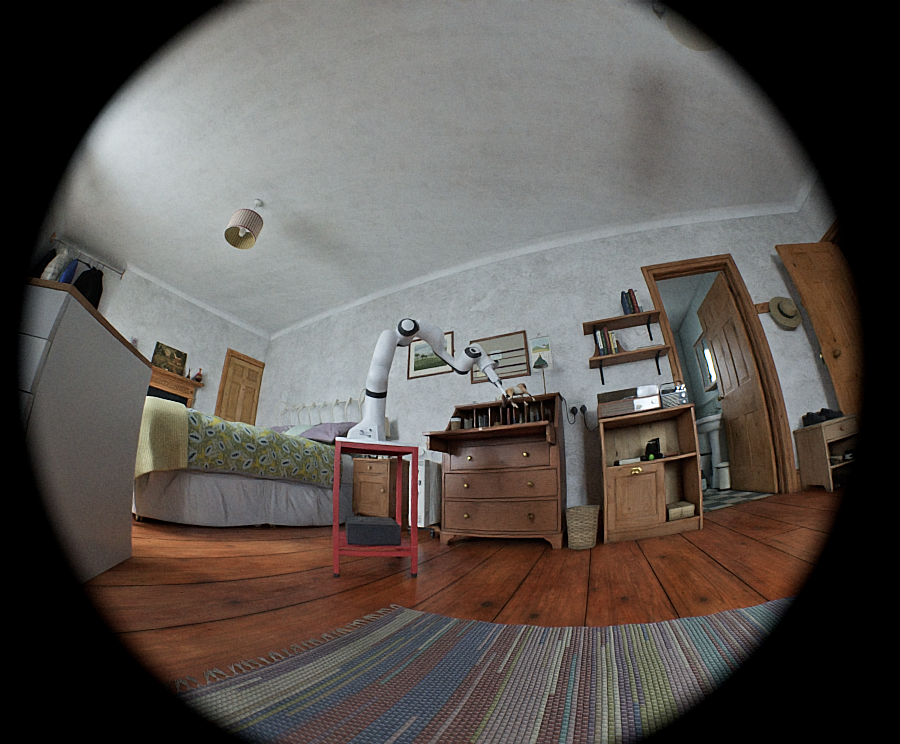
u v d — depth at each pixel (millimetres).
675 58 846
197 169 1627
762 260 1589
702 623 386
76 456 387
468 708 310
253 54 942
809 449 985
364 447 1283
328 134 1643
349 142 1735
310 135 1623
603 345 2045
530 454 1791
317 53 1049
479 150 1842
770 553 546
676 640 368
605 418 1672
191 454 1306
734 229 1786
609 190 2031
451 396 2725
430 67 1225
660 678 273
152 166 1424
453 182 2146
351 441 1271
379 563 1324
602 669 361
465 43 1066
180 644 313
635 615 554
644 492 1417
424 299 3247
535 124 1581
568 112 1443
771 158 1146
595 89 1231
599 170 1862
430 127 1662
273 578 876
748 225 1706
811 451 962
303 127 1548
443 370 2843
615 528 1426
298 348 4132
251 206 2164
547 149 1769
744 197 1614
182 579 603
